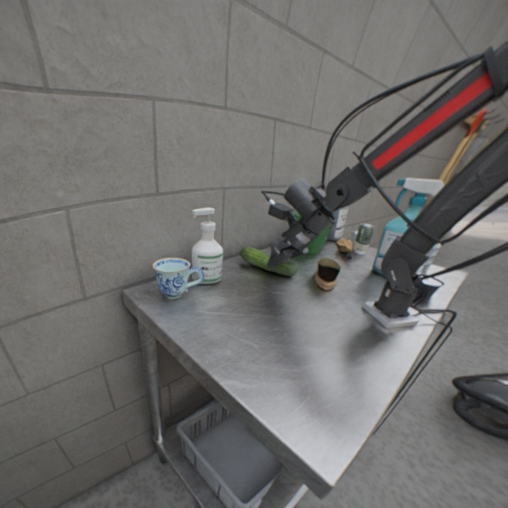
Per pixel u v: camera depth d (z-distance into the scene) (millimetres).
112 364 673
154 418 790
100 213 487
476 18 1028
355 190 402
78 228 475
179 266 554
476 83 280
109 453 837
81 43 337
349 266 695
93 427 734
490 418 986
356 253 801
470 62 275
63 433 674
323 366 356
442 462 893
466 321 1746
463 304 1977
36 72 324
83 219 473
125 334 655
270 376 347
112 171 462
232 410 332
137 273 599
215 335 432
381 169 362
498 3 1078
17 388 534
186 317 480
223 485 596
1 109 321
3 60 302
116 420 780
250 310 496
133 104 421
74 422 681
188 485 725
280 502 330
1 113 323
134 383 753
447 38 968
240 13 448
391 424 1041
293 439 261
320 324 449
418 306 494
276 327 446
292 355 382
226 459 793
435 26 876
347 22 618
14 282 444
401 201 1605
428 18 828
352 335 416
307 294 548
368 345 390
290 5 502
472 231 4549
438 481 839
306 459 239
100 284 555
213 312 493
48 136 371
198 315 485
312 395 312
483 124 1931
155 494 862
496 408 896
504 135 280
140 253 580
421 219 350
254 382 339
